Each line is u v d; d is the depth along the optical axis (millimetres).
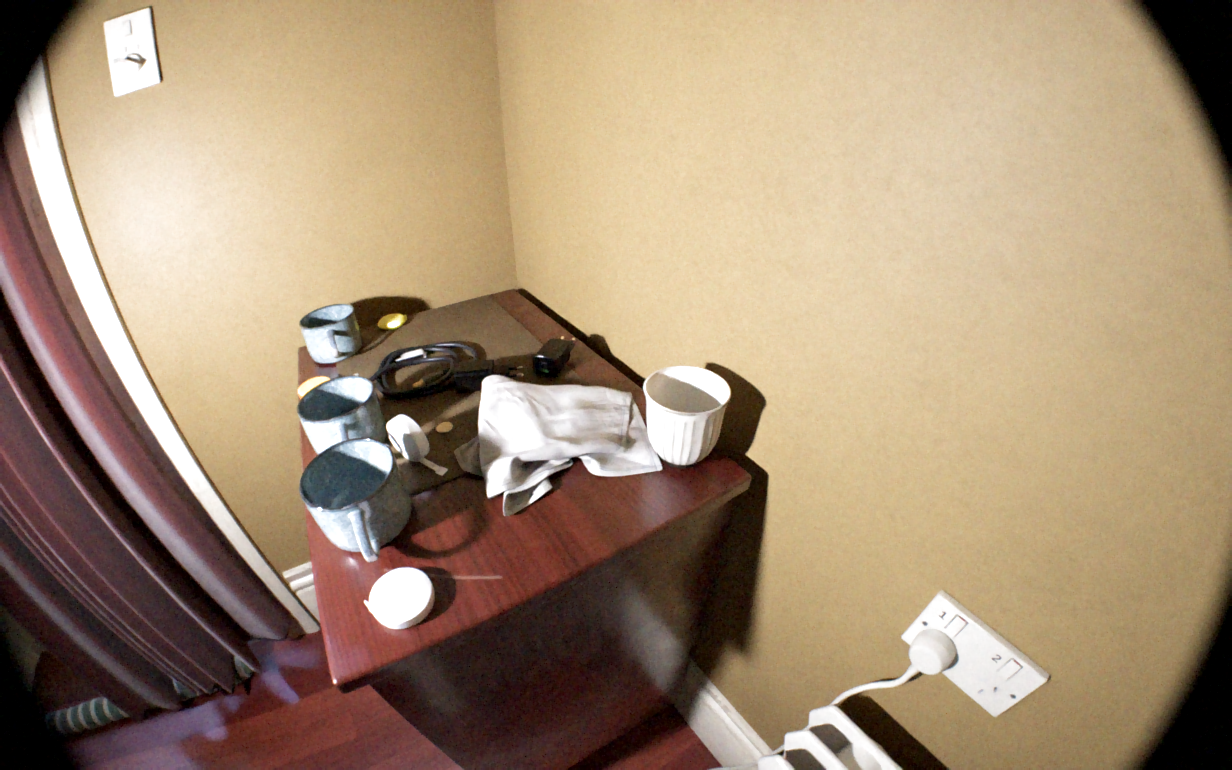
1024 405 233
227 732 756
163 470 625
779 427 435
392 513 369
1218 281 117
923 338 284
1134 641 177
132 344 555
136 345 563
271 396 745
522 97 660
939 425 291
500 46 666
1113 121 141
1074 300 191
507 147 766
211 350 647
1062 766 220
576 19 480
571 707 552
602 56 468
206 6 410
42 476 430
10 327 383
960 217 236
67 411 481
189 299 592
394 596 322
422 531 393
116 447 527
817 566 441
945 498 299
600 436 485
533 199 742
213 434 705
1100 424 192
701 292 471
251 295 652
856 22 238
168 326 587
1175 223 130
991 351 244
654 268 526
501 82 705
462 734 433
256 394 726
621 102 471
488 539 388
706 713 768
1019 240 209
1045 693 239
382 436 482
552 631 415
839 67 263
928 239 259
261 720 802
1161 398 157
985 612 283
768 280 390
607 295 637
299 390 561
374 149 659
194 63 443
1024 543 248
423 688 351
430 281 825
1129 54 118
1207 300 125
